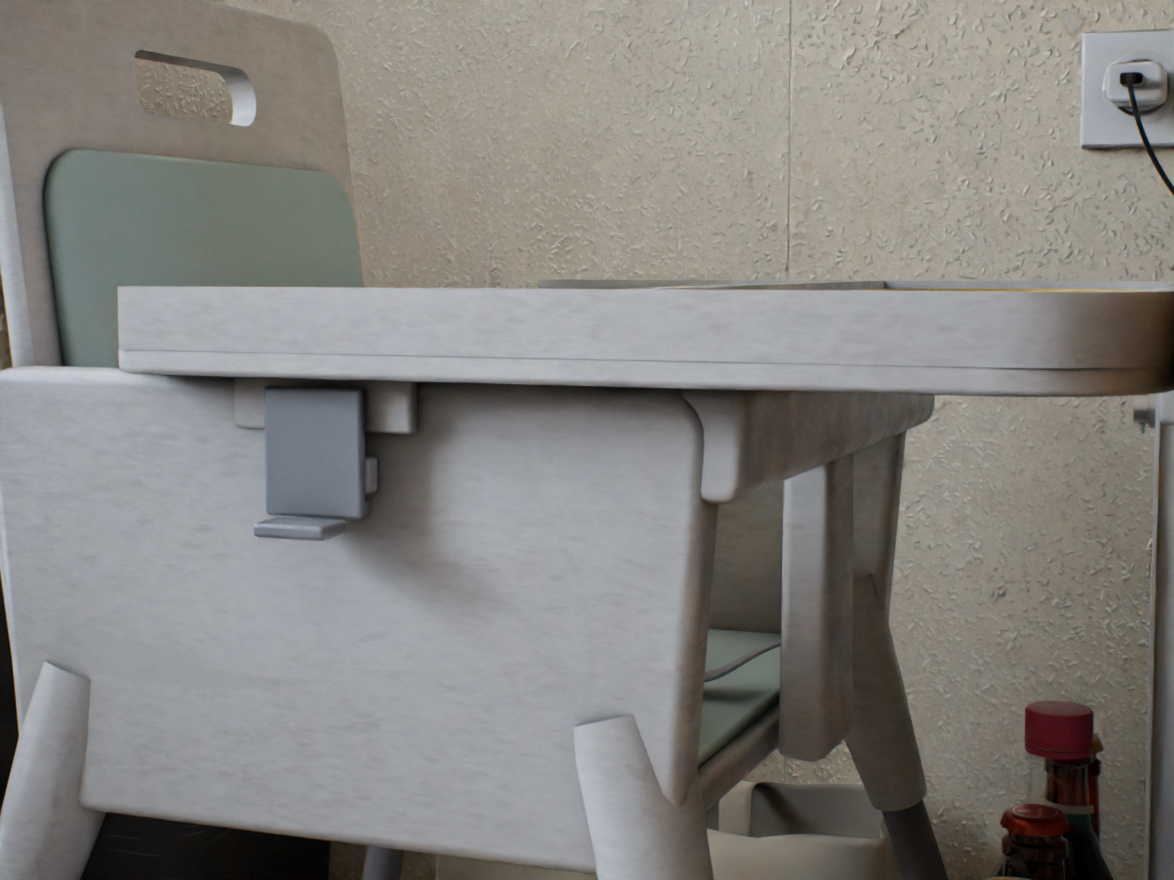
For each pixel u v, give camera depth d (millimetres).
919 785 1047
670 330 652
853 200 1398
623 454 695
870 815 1394
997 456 1374
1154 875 1306
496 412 713
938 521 1394
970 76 1359
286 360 709
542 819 719
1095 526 1352
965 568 1389
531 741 718
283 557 752
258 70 1027
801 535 846
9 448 797
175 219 925
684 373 651
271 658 758
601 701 706
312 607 749
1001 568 1379
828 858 1272
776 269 1423
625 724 702
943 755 1406
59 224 839
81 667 792
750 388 644
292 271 1027
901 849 1055
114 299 872
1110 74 1265
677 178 1446
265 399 729
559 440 704
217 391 757
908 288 1054
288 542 750
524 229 1496
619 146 1462
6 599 811
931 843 1055
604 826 703
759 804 1437
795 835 1298
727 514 1056
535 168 1489
